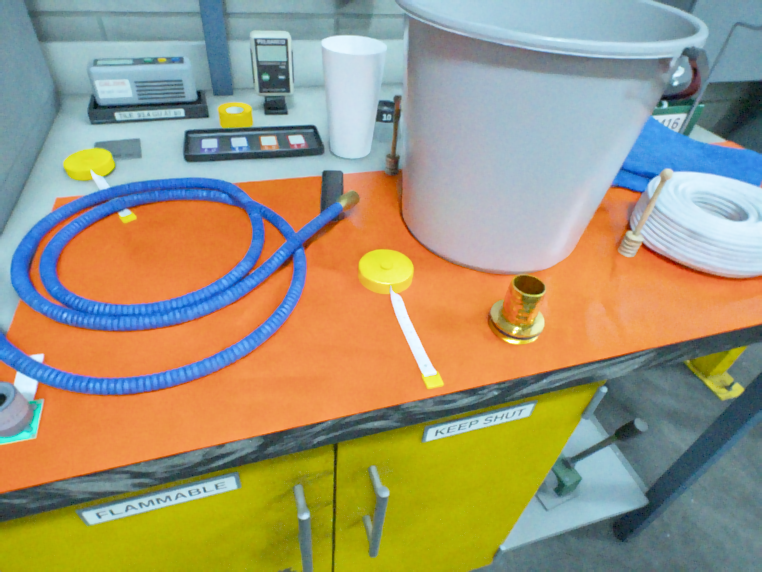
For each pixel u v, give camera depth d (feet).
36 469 1.072
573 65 1.167
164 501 1.463
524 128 1.300
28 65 2.182
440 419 1.657
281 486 1.634
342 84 2.062
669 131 2.547
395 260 1.656
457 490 2.129
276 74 2.539
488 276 1.707
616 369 1.540
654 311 1.627
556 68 1.176
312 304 1.535
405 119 1.617
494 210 1.509
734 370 5.447
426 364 1.375
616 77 1.198
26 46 2.192
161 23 2.695
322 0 2.857
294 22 2.890
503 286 1.671
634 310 1.623
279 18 2.852
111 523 1.470
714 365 5.180
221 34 2.616
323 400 1.263
